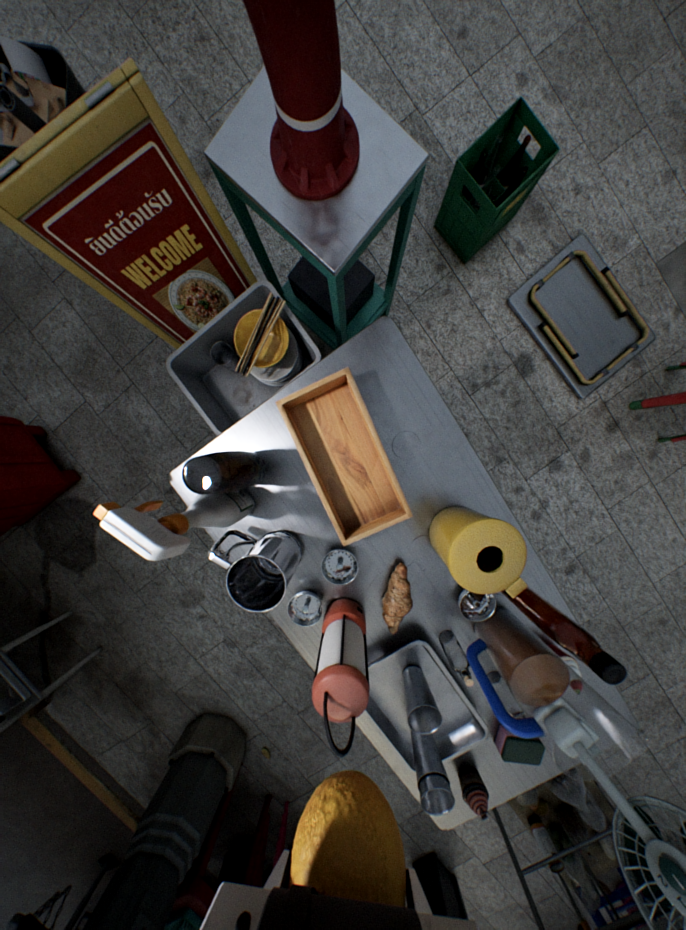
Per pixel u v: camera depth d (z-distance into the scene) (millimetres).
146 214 511
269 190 481
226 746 1287
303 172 453
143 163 450
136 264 574
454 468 441
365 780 137
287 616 483
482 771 520
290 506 456
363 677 319
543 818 1120
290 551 403
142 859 909
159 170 467
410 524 455
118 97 378
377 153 469
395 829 122
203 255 627
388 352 420
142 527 241
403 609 426
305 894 76
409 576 468
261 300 618
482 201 848
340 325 710
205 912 986
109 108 383
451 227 1005
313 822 120
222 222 583
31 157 396
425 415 431
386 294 882
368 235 500
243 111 464
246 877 1152
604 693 491
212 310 767
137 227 521
